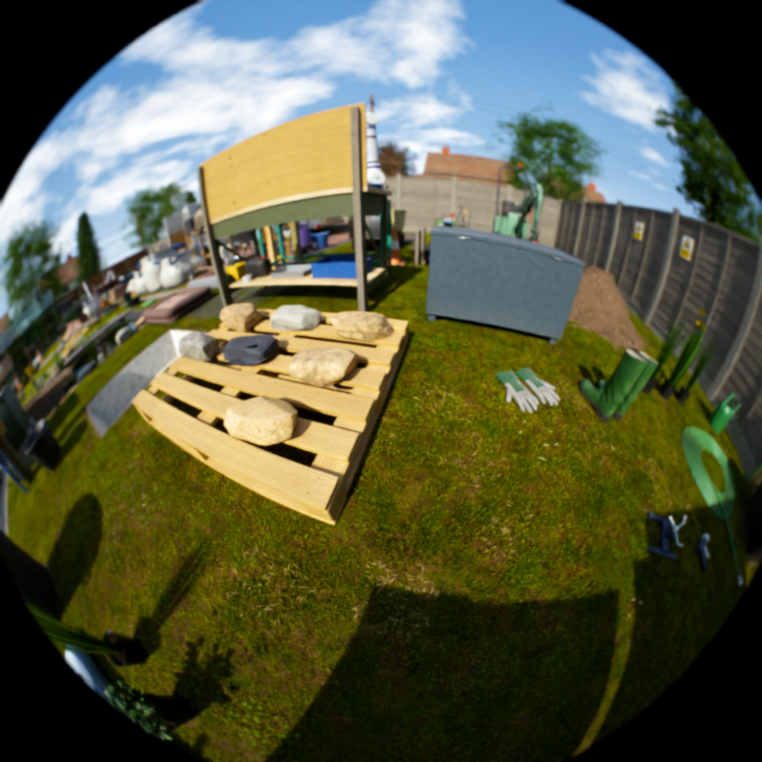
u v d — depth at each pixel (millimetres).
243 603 395
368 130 1311
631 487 556
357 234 1251
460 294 1361
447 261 1257
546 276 1104
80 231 4476
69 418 776
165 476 652
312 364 808
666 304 1510
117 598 218
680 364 753
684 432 651
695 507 329
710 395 782
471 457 779
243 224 1391
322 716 159
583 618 283
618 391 741
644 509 471
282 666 271
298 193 1175
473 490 683
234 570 466
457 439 841
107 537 375
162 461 705
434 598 443
